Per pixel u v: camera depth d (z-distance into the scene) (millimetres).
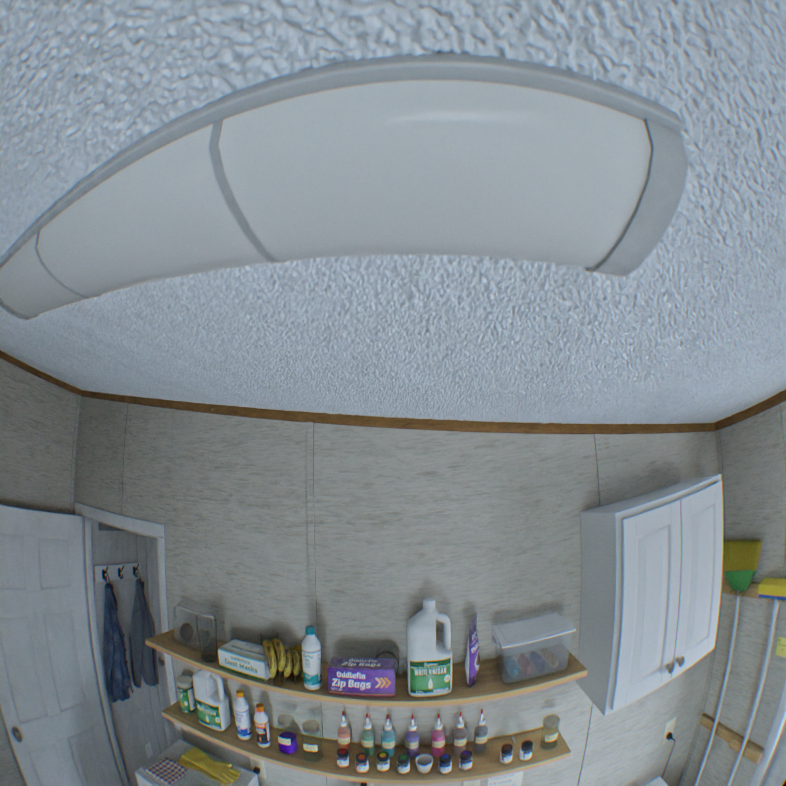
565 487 1101
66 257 310
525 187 215
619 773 689
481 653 1023
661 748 643
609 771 714
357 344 672
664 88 129
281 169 233
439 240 289
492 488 1158
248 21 159
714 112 113
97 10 106
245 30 165
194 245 310
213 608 1232
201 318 607
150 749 1523
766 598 411
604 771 724
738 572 629
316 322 599
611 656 693
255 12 153
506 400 938
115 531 1864
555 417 1075
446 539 1149
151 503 1398
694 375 570
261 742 921
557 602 1008
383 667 901
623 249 234
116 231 282
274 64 194
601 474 1074
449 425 1231
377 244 307
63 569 1231
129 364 976
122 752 1242
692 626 602
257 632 1181
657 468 1019
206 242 306
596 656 788
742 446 748
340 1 153
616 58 133
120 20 124
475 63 172
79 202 267
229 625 1204
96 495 1484
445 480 1198
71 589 1255
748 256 205
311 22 166
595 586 882
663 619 657
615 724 789
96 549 1645
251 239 302
